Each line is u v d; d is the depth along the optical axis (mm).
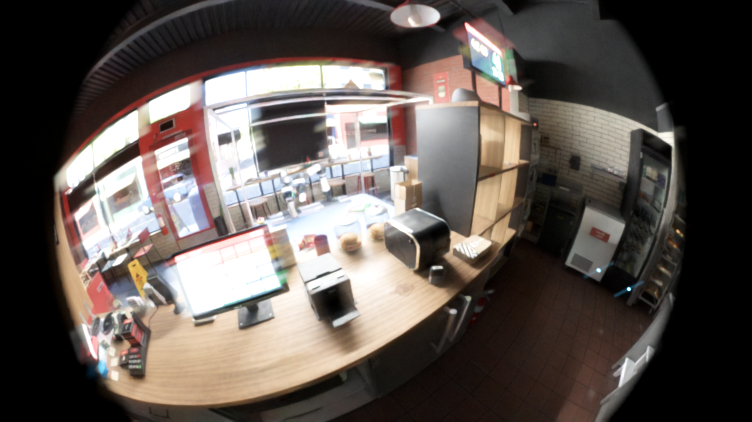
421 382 966
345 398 819
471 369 970
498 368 902
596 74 731
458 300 743
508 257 1926
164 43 882
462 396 793
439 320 706
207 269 433
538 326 1090
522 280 1655
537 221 2363
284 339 518
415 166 3846
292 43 2496
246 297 475
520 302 1402
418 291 702
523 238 2362
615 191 1058
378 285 754
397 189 1157
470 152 869
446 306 641
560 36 886
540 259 1873
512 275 1760
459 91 869
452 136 930
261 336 517
